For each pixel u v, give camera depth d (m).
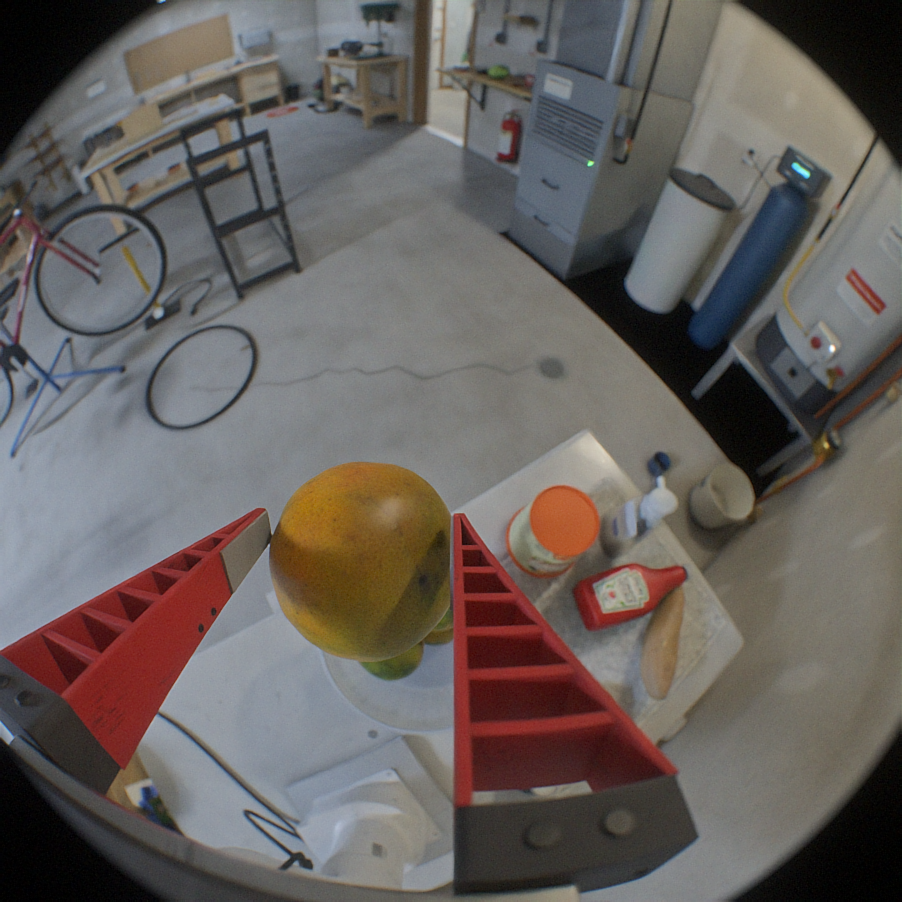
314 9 3.195
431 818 0.371
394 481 0.143
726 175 1.436
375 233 2.293
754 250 1.359
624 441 1.659
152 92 2.995
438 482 1.533
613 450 1.635
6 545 1.195
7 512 1.279
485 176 2.787
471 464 1.575
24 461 1.433
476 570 0.103
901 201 0.474
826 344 1.011
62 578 1.192
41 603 1.112
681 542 1.450
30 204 2.835
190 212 2.550
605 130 1.310
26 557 1.195
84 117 2.520
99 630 0.066
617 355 1.894
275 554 0.127
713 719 0.506
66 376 1.563
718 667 0.482
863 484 0.686
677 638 0.463
